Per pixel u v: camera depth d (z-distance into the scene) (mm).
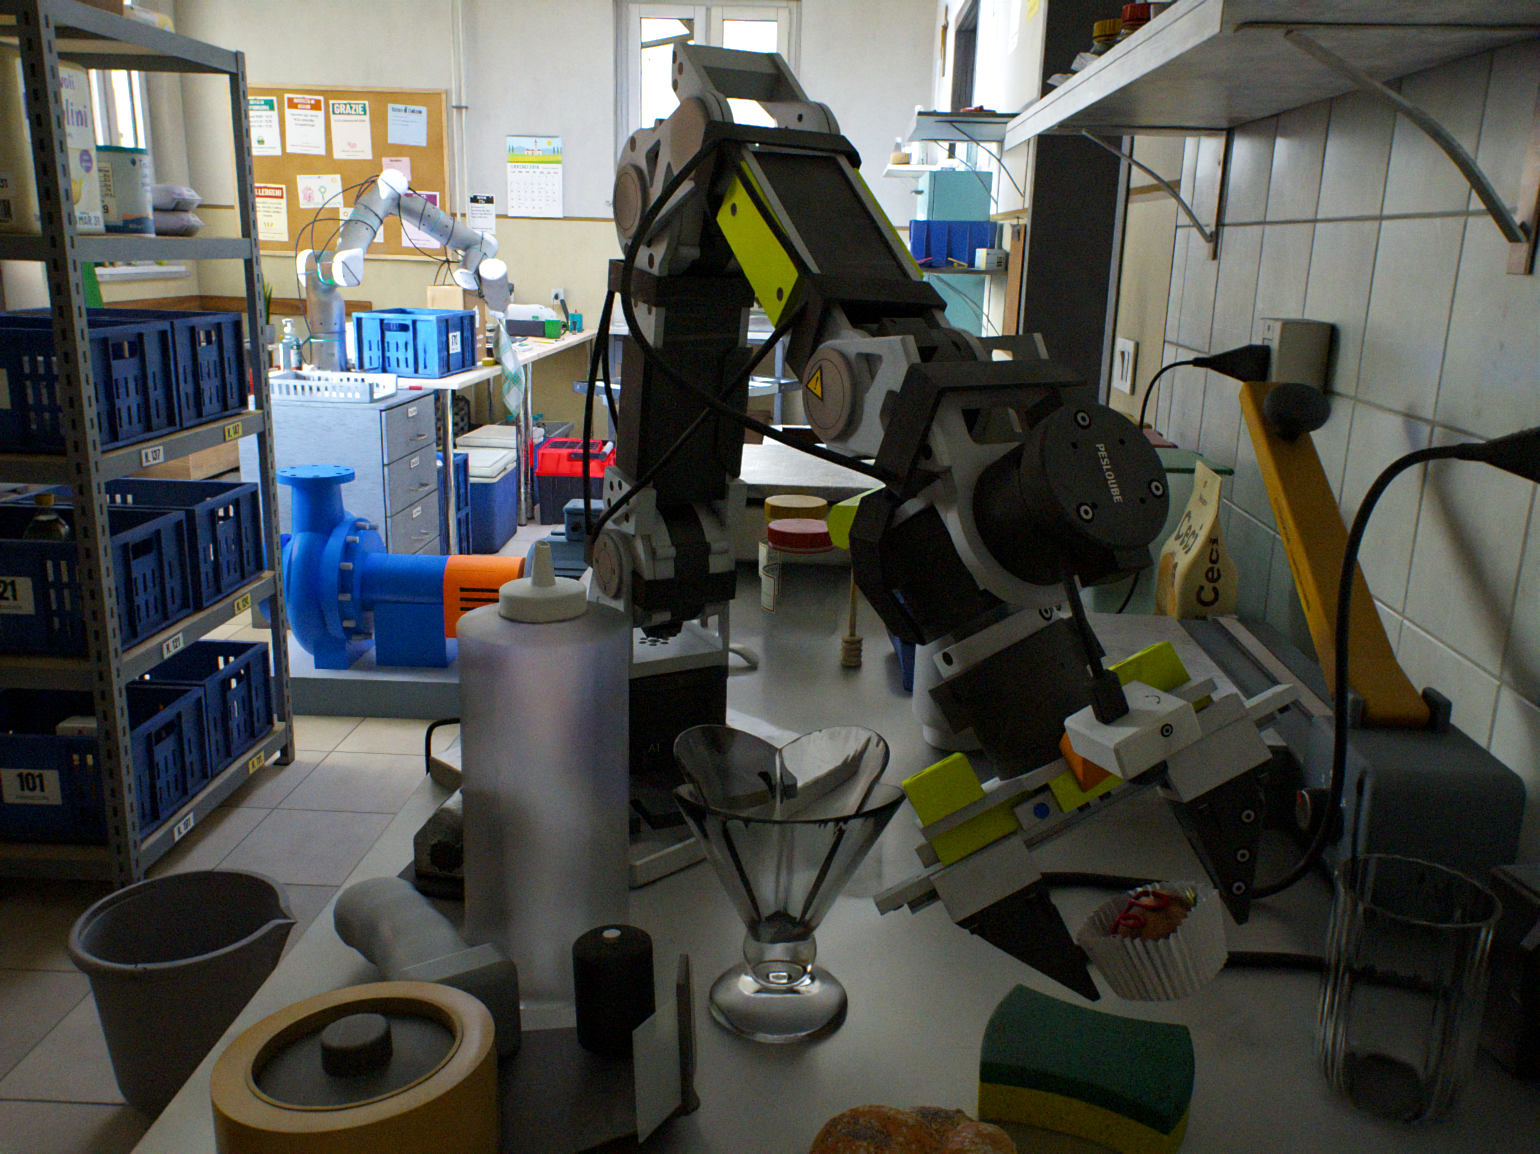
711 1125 555
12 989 2200
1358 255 1112
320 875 2604
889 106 6869
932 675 950
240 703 2930
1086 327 3055
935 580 553
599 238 7108
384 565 3484
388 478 4036
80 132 2341
